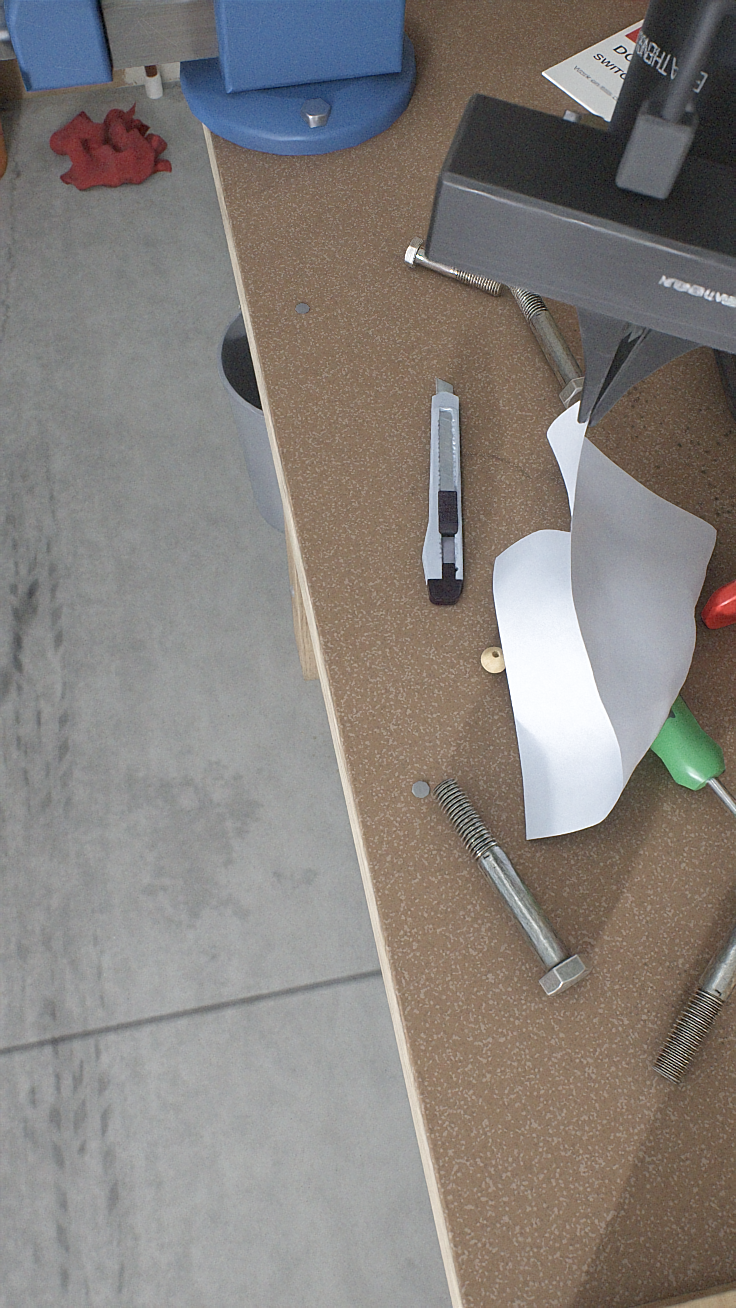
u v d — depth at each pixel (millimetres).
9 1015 1279
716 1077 409
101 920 1331
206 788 1410
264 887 1352
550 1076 409
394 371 565
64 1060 1257
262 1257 1169
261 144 636
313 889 1352
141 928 1327
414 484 532
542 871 445
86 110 2011
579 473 516
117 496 1618
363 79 641
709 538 506
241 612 1530
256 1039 1270
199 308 1791
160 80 2008
